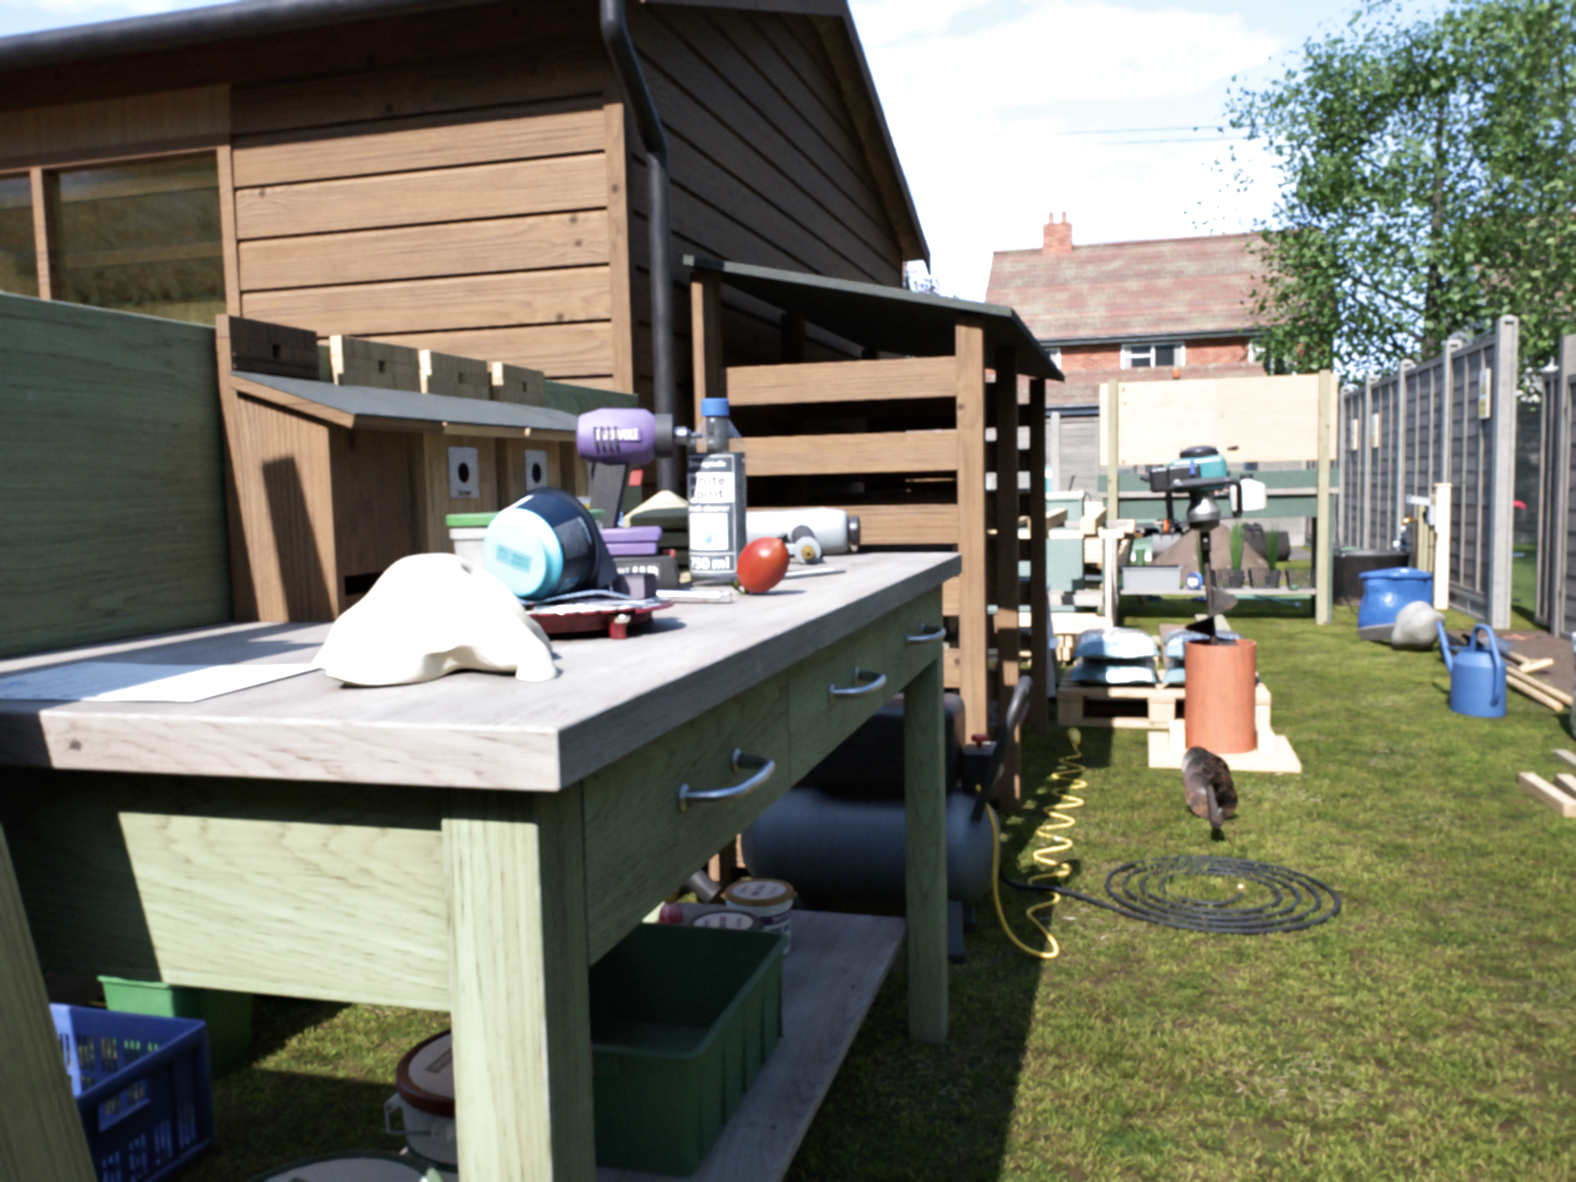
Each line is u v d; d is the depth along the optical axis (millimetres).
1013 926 2776
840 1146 1877
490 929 732
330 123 2916
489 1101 743
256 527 1273
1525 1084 2017
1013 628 3690
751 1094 1615
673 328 2785
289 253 2976
